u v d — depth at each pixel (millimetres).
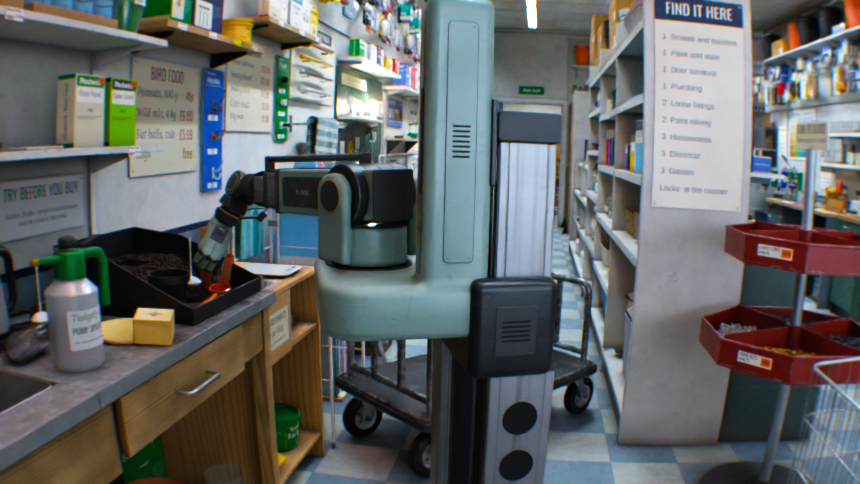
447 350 1428
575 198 8003
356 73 4521
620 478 2441
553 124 1031
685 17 2421
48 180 1555
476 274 1047
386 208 1139
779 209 6303
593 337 4442
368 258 1146
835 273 1753
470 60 986
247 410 1949
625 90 3468
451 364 1436
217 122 2558
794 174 6419
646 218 2588
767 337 2041
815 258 1758
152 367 1171
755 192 7460
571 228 8090
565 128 10512
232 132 2732
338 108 4169
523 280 1050
